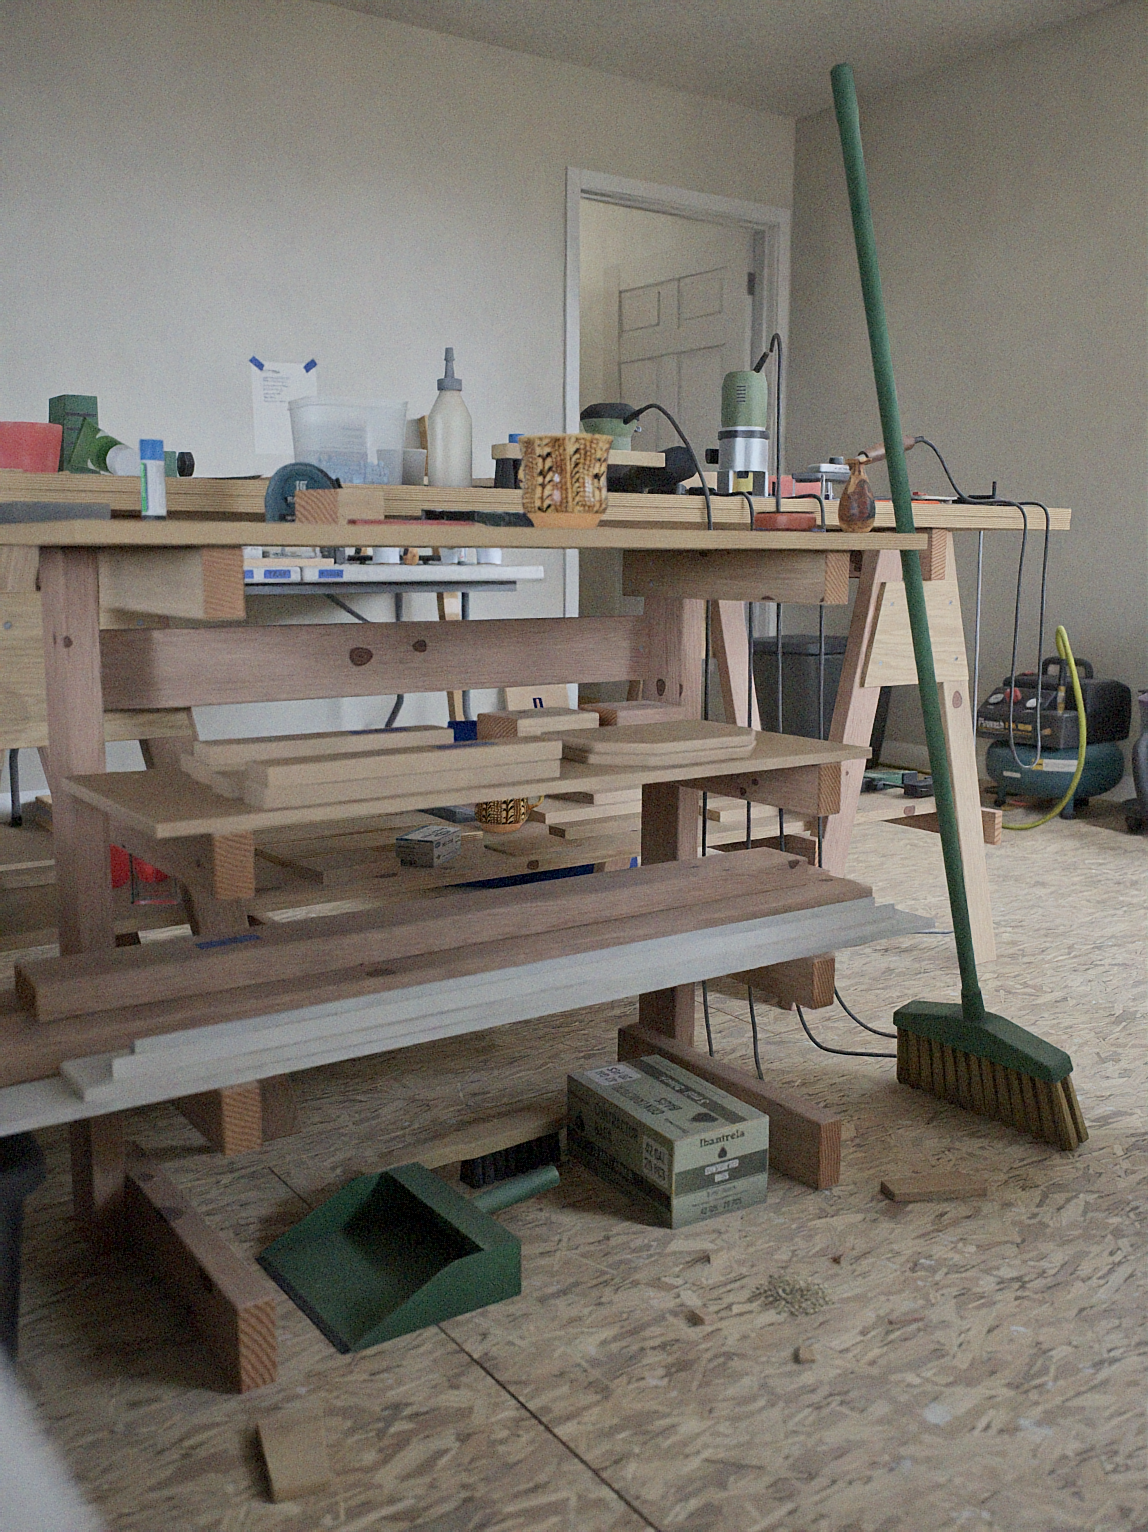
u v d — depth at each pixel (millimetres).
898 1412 1263
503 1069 2099
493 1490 1156
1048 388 4515
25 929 1686
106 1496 1146
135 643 1536
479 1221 1491
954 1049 1944
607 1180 1718
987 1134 1871
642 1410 1265
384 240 4448
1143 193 4186
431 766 1361
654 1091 1729
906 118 4902
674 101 5016
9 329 3850
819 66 4764
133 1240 1537
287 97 4210
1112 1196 1691
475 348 4684
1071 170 4380
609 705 1789
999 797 4306
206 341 4165
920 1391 1295
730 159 5193
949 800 1797
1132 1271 1514
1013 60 4522
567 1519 1121
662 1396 1286
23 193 3826
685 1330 1395
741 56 4671
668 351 5869
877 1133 1872
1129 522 4315
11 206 3813
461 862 2061
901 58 4684
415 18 4351
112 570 1397
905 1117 1926
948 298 4816
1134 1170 1763
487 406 4739
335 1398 1281
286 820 1257
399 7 4264
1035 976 2574
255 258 4217
